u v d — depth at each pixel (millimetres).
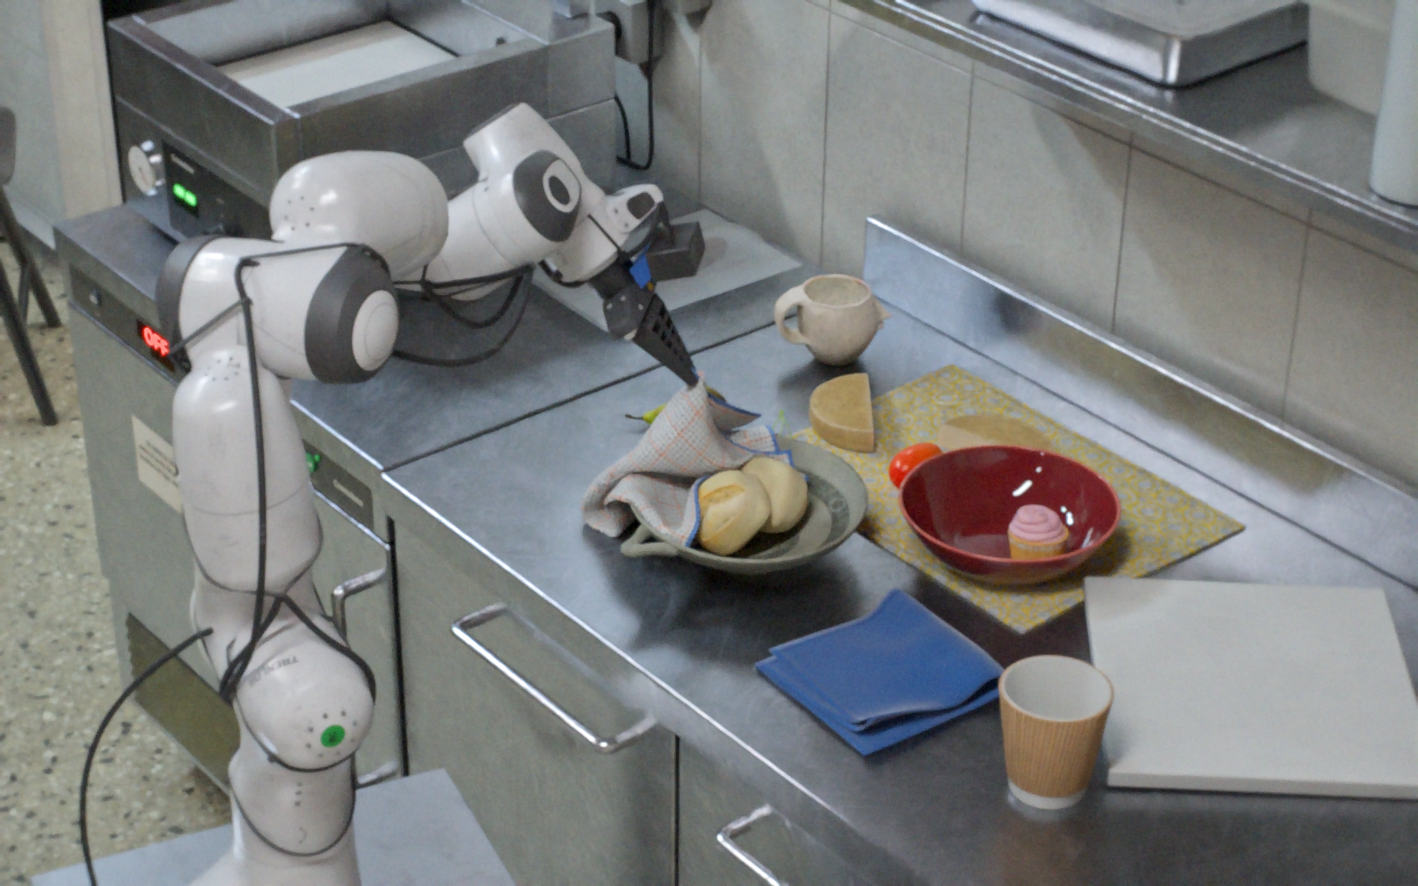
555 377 3134
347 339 2200
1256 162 2392
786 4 3329
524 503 2894
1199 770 2464
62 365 4963
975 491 2861
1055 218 3068
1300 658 2618
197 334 2238
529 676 2845
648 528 2728
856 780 2482
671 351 2728
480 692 2947
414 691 3077
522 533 2843
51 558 4402
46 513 4521
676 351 2745
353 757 3178
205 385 2210
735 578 2772
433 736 3076
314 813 2415
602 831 2828
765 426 2892
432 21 3502
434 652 3005
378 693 3156
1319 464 2814
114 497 3616
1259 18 2500
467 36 3446
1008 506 2857
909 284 3255
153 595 3619
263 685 2297
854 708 2561
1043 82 2574
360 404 3076
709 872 2678
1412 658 2658
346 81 3403
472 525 2855
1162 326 2987
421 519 2899
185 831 3798
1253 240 2837
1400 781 2455
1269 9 2507
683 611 2719
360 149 3186
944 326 3228
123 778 3902
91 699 4068
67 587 4329
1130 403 3013
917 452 2889
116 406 3507
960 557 2692
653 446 2782
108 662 4151
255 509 2236
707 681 2615
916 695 2575
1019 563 2674
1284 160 2376
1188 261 2922
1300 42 2599
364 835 2702
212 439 2204
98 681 4108
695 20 3488
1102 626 2659
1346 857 2392
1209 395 2910
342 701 2289
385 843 2691
